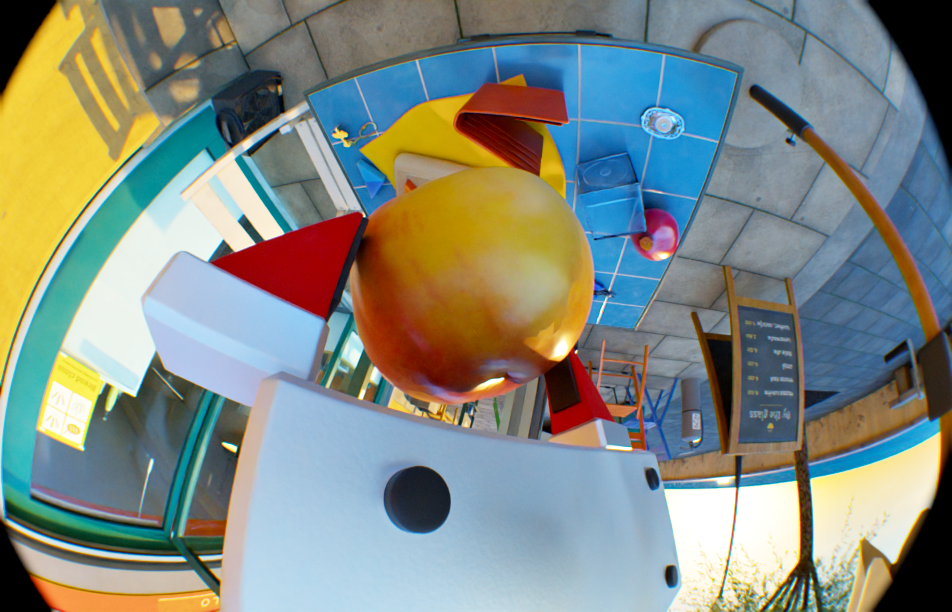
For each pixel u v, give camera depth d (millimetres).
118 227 679
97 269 601
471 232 64
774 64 318
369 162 428
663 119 241
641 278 488
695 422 2023
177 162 909
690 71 184
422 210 69
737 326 1004
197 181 449
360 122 362
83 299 539
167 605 475
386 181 458
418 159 391
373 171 430
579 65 232
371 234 73
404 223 70
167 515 852
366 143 395
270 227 691
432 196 72
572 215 75
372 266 69
